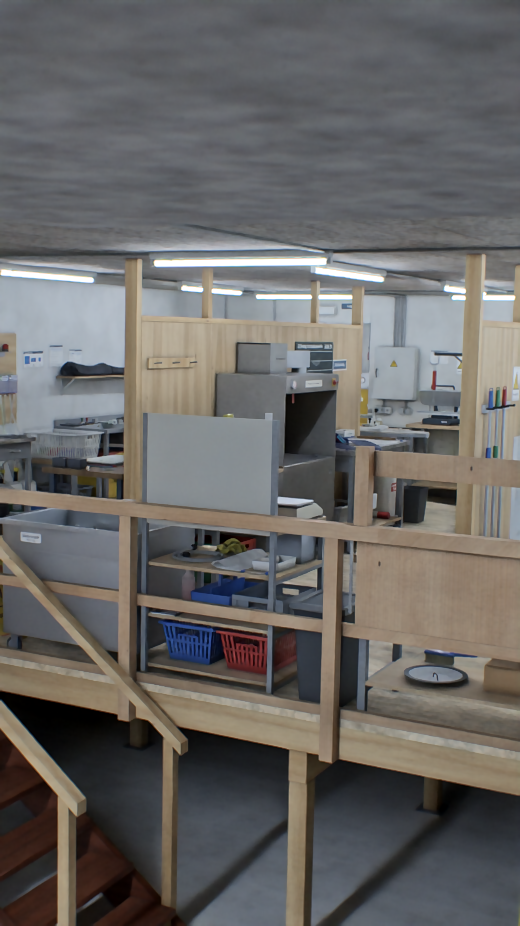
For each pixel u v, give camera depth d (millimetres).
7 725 5218
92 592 6188
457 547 5151
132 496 8006
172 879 5964
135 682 6099
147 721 8812
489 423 6967
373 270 8328
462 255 6895
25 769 6322
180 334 8373
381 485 11071
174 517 5824
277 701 5724
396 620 5394
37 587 6183
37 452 11162
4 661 6513
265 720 5766
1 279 10751
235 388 8788
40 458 11162
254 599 5990
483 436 6995
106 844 6139
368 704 5803
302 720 5671
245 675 5945
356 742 5545
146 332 7976
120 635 6042
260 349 9031
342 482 11099
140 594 6048
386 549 5385
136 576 6036
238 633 5962
